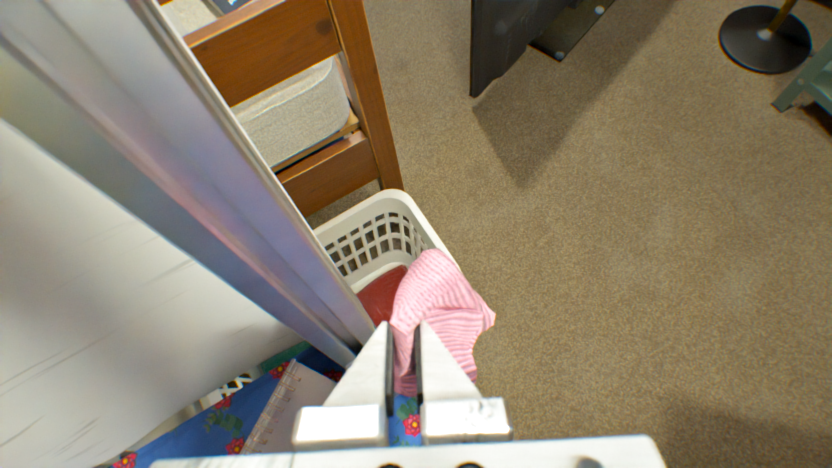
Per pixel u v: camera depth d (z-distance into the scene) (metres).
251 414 0.468
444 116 1.408
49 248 0.227
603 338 1.152
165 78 0.129
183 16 0.873
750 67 1.375
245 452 0.396
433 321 0.183
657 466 0.114
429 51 1.497
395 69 1.482
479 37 1.163
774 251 1.195
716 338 1.133
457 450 0.120
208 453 0.458
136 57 0.120
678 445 1.059
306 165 0.939
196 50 0.624
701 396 1.091
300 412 0.137
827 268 1.170
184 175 0.172
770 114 1.330
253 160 0.183
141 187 0.154
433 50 1.497
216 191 0.188
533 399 1.116
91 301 0.273
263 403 0.471
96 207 0.221
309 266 0.255
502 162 1.340
